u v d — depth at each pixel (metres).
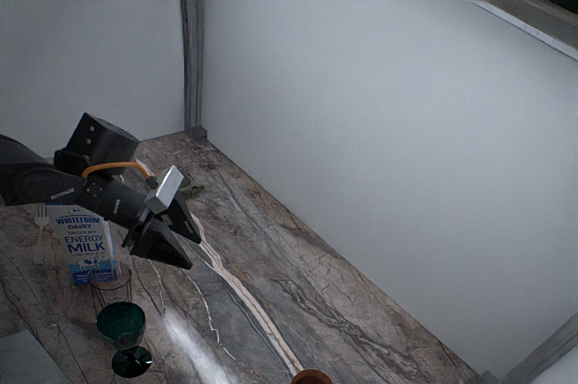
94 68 1.016
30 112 0.993
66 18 0.943
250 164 1.254
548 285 0.811
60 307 0.812
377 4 0.766
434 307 1.035
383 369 0.962
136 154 1.189
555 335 0.812
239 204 1.184
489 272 0.884
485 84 0.712
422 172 0.877
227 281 0.990
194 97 1.236
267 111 1.098
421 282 1.024
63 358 0.749
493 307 0.920
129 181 1.107
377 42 0.804
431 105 0.795
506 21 0.610
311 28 0.886
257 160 1.223
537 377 0.871
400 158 0.897
